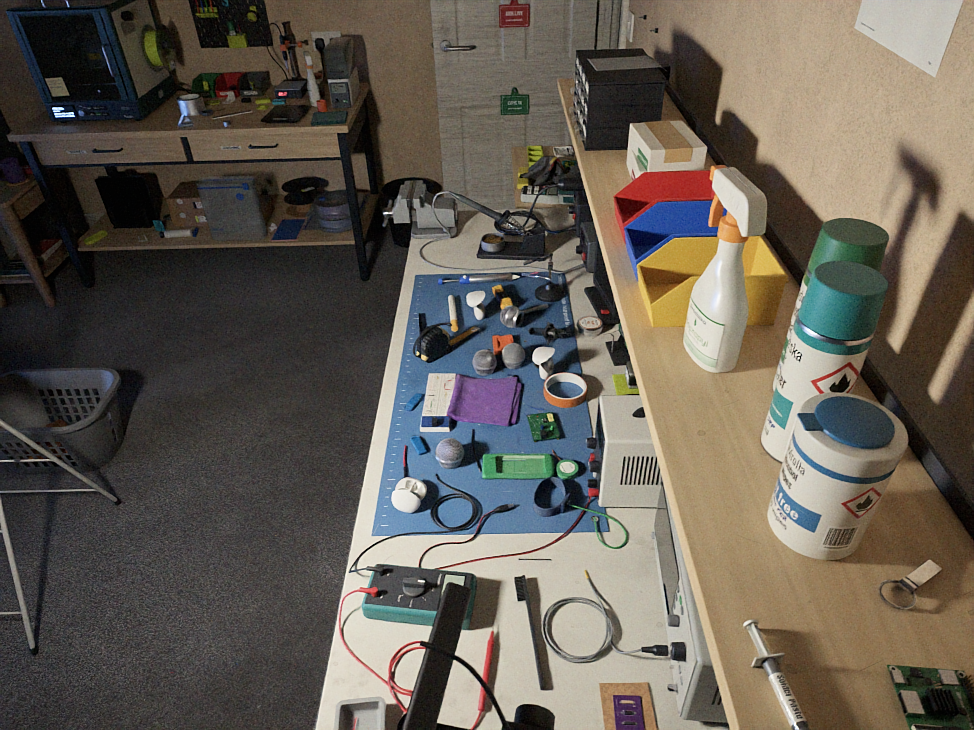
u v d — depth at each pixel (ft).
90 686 6.049
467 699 2.918
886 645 1.787
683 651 2.671
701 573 1.975
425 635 3.157
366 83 11.453
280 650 6.269
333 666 3.051
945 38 2.369
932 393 2.489
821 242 2.198
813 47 3.356
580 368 4.684
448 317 5.224
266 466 8.121
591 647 3.089
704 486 2.235
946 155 2.382
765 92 3.965
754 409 2.523
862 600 1.893
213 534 7.343
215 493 7.805
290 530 7.357
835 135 3.158
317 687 5.986
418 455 4.067
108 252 12.519
